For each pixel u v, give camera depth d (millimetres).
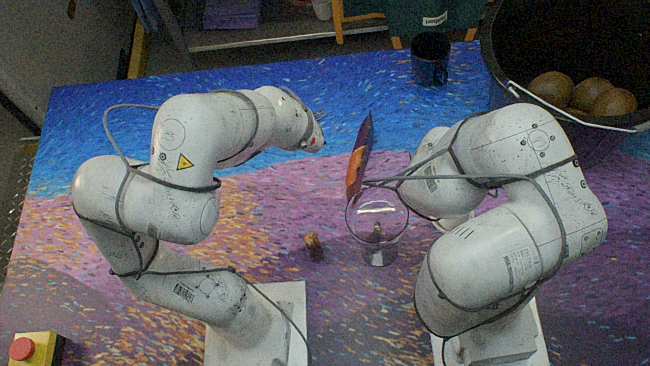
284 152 1157
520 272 499
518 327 854
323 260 1034
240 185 1133
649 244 973
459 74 1194
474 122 581
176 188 558
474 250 499
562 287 957
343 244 1044
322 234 1059
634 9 939
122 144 1219
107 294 1057
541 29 1033
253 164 1153
